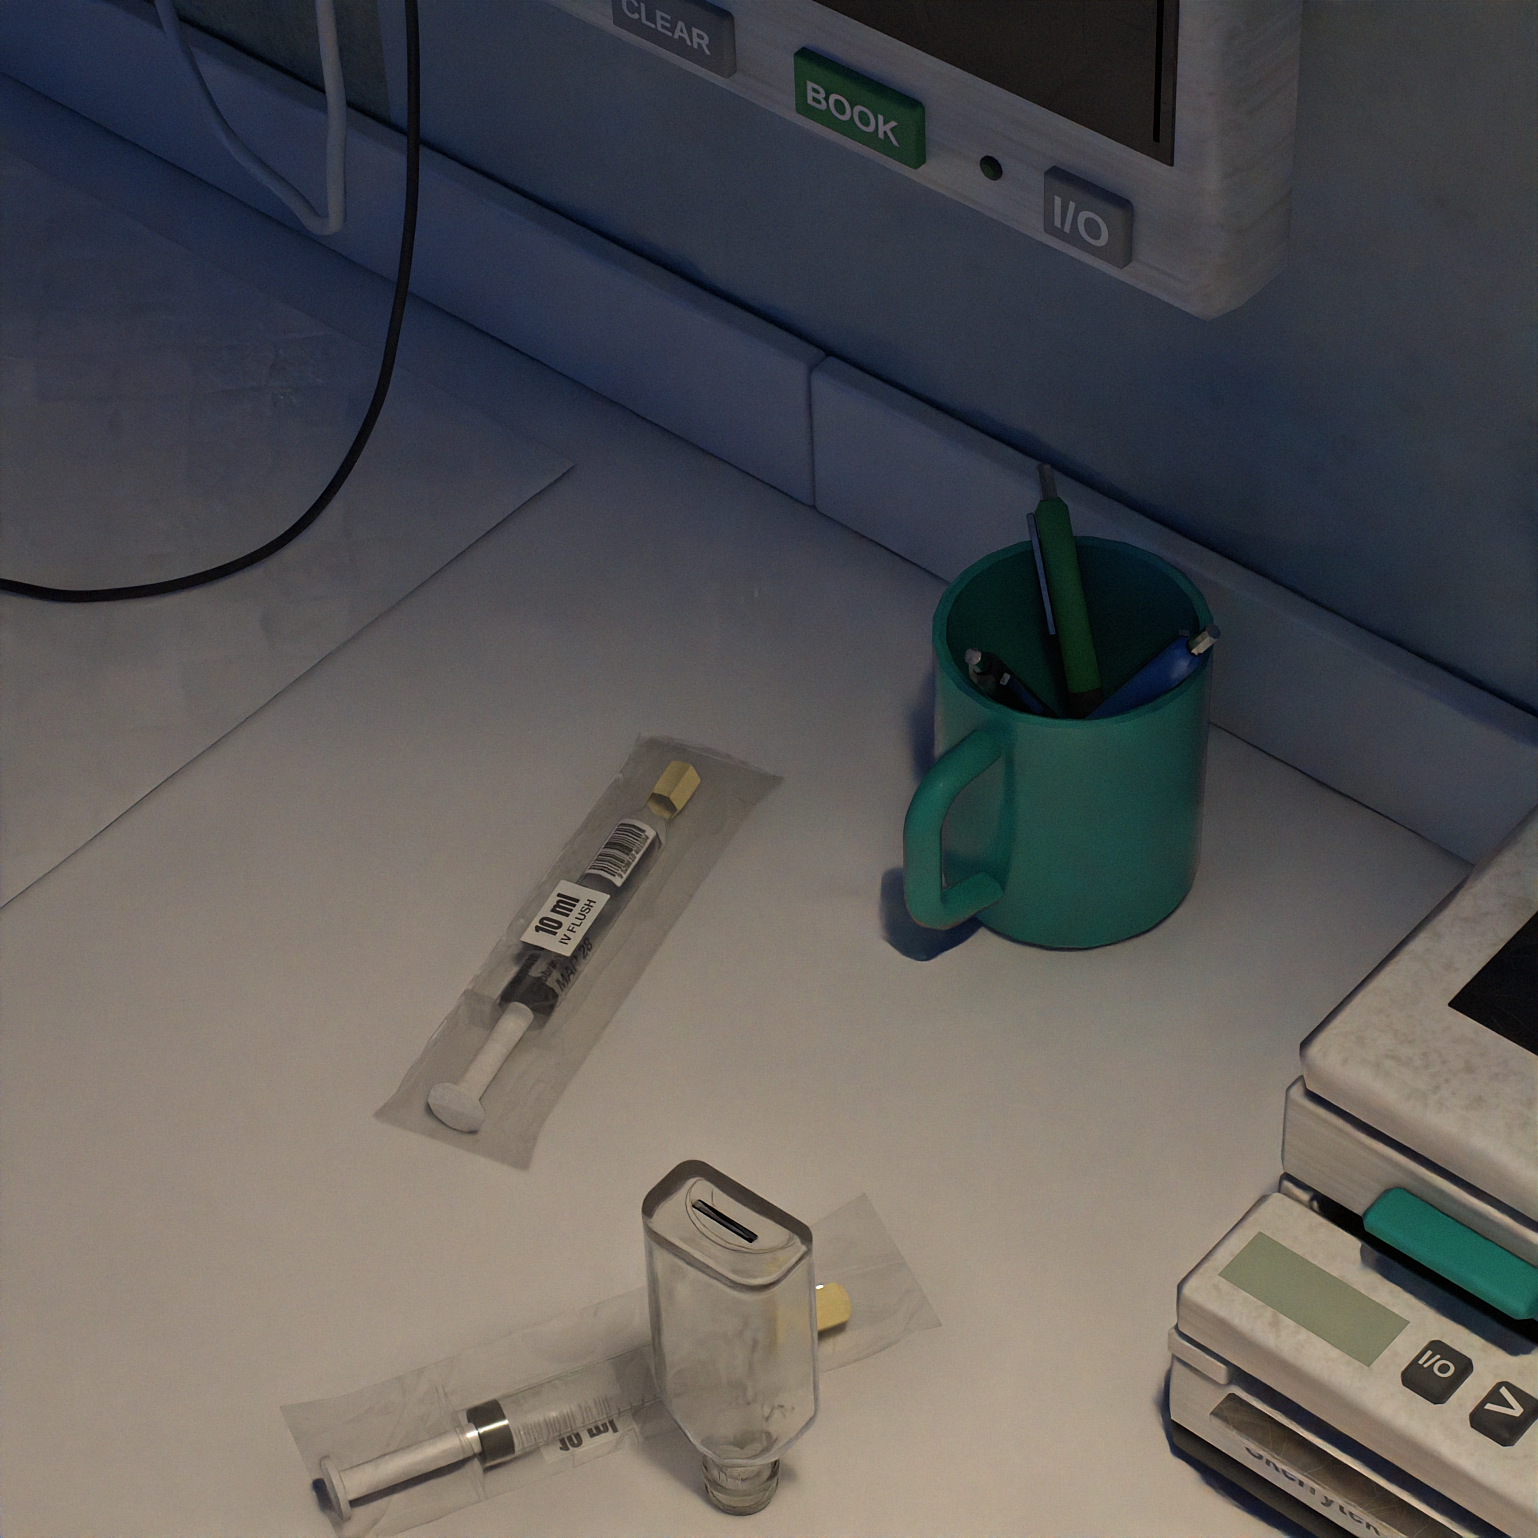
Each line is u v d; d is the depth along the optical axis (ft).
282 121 4.870
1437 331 3.889
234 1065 4.087
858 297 4.426
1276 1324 3.541
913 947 4.164
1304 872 4.216
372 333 4.853
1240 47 3.409
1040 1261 3.888
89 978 4.173
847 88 3.698
